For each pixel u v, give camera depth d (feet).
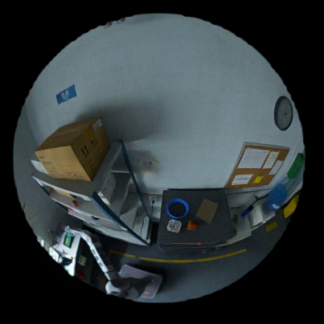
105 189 2.209
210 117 2.011
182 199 3.228
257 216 3.359
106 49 1.235
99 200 1.545
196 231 2.434
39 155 1.300
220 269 3.461
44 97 1.738
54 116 2.202
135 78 1.672
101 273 3.532
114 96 1.915
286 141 1.847
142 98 1.925
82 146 1.419
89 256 4.013
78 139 1.326
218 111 1.900
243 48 0.855
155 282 2.998
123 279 1.692
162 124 2.246
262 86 1.273
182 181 3.353
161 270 4.089
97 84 1.734
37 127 2.457
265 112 1.619
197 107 1.924
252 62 1.006
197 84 1.638
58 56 0.979
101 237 5.625
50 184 1.563
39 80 1.254
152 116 2.153
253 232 4.653
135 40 1.152
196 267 3.986
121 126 2.357
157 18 0.752
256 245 3.773
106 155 2.129
